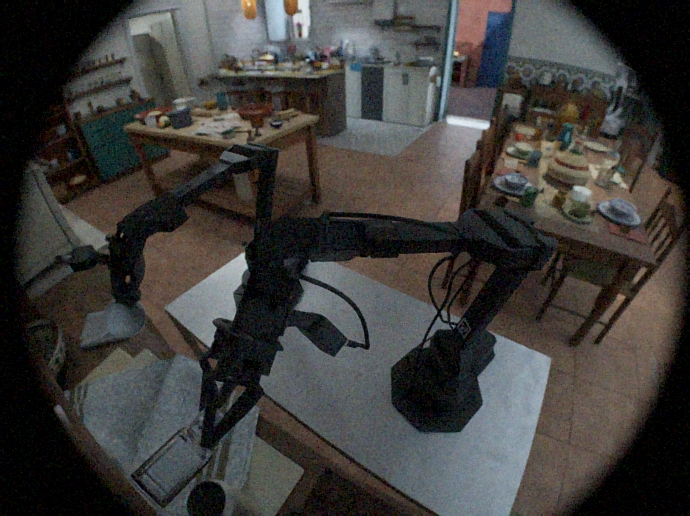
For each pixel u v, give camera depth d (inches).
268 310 12.09
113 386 23.94
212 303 34.89
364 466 21.54
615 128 183.55
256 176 85.85
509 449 21.85
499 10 275.68
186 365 25.89
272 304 12.22
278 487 18.70
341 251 12.71
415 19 176.27
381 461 21.78
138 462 18.47
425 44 175.24
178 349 67.01
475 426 23.51
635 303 73.53
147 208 20.96
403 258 91.09
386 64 186.17
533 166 73.83
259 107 105.86
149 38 179.84
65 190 128.05
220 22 177.76
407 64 183.97
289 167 148.20
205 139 85.21
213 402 9.53
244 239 100.72
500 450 21.86
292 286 12.10
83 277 40.39
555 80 157.65
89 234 43.96
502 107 166.20
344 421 24.30
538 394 25.24
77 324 29.71
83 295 33.26
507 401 24.98
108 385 23.95
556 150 78.24
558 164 63.13
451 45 182.49
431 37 171.76
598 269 59.73
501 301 18.21
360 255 13.75
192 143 92.61
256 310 11.78
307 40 222.86
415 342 30.20
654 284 78.66
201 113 106.02
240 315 11.39
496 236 14.22
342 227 13.07
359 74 198.00
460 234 13.34
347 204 117.82
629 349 62.61
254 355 9.23
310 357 29.13
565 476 44.06
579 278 58.93
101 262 20.78
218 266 90.05
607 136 191.06
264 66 181.34
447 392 22.79
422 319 32.46
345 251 12.80
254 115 87.54
